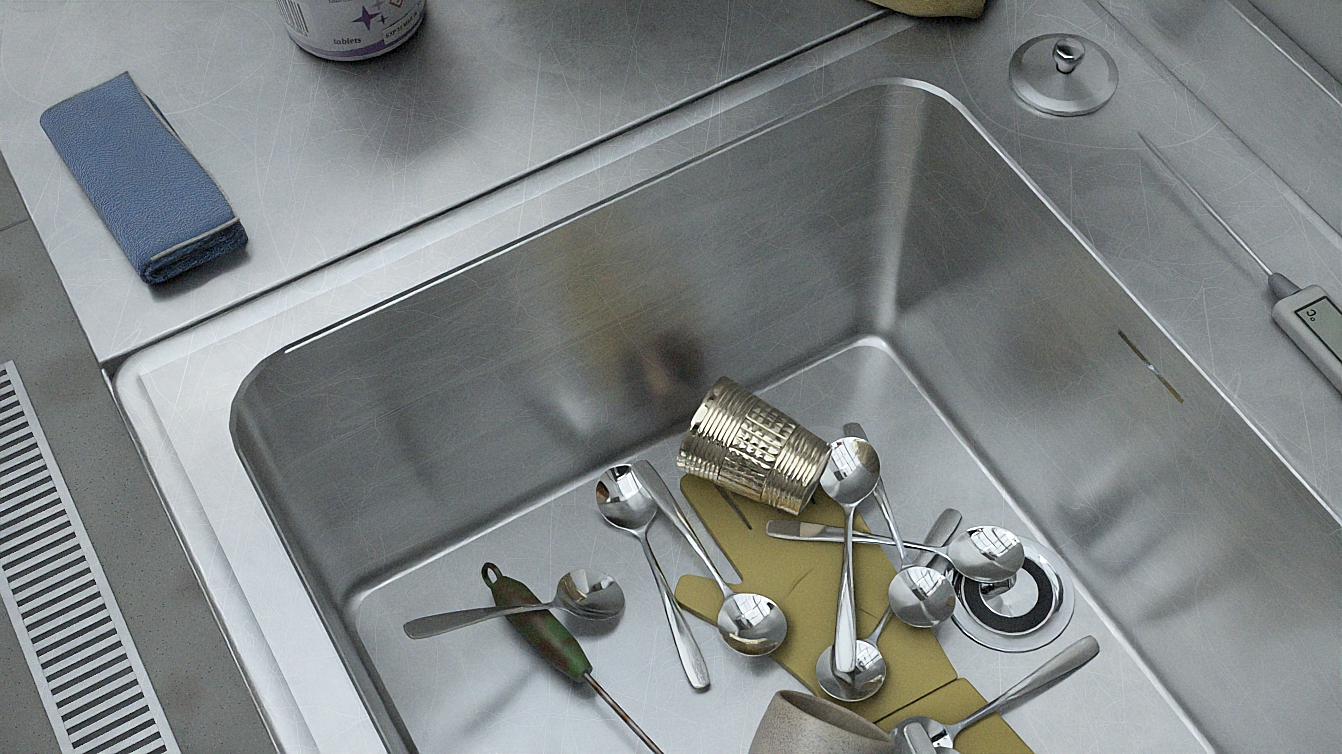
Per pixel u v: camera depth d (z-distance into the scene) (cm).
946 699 108.2
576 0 107.7
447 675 111.0
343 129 102.0
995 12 106.3
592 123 101.8
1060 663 109.4
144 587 185.0
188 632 181.8
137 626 182.3
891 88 104.9
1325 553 87.8
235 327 93.8
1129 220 96.6
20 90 104.5
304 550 105.2
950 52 104.4
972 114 101.5
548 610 110.2
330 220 98.0
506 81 103.9
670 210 102.2
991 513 116.8
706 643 111.8
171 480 88.2
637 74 104.0
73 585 185.1
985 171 102.4
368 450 103.8
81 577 185.6
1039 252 100.7
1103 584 111.1
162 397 91.3
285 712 80.7
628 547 116.0
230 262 96.4
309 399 97.2
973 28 105.6
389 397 101.0
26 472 193.4
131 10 108.2
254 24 107.2
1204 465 94.4
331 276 95.5
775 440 112.2
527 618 109.4
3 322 205.9
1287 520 89.6
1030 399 109.4
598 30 106.2
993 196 102.8
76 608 183.6
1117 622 111.4
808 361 124.1
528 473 115.3
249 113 102.9
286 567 85.3
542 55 105.1
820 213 111.0
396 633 112.8
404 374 100.1
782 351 121.4
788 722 99.3
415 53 105.4
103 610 183.3
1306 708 95.5
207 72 104.9
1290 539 90.0
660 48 105.2
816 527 115.0
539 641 108.7
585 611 112.0
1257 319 92.5
